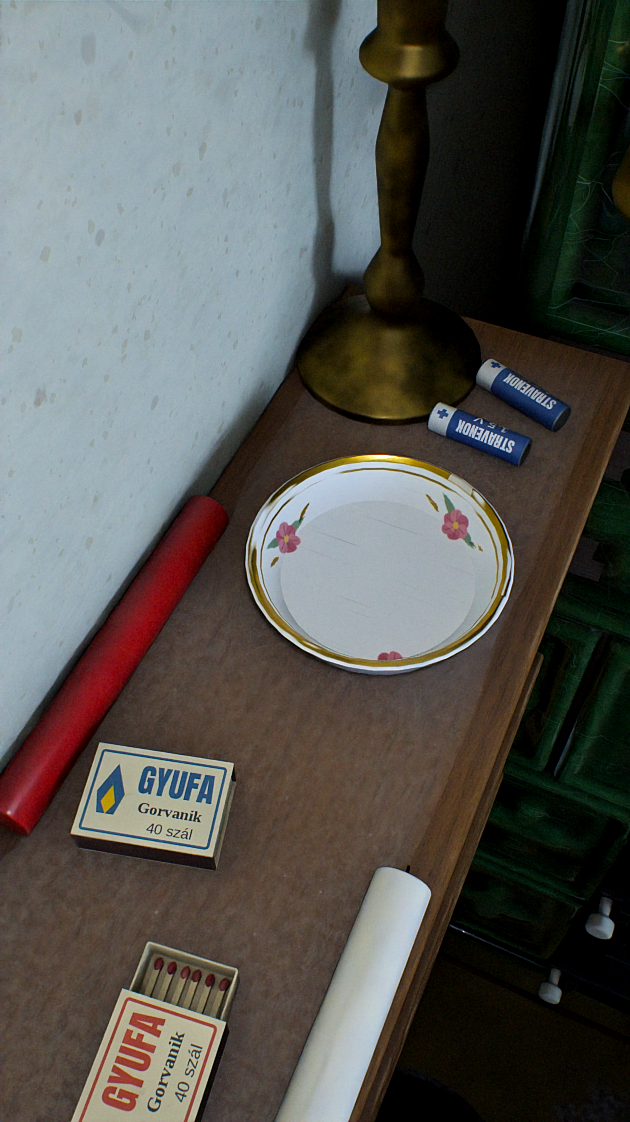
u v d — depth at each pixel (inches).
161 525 17.30
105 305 13.24
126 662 15.89
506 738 28.18
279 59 15.49
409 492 17.98
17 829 14.64
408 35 14.91
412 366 19.60
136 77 12.14
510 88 30.28
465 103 26.19
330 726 15.86
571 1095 52.95
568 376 20.40
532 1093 53.03
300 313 20.11
